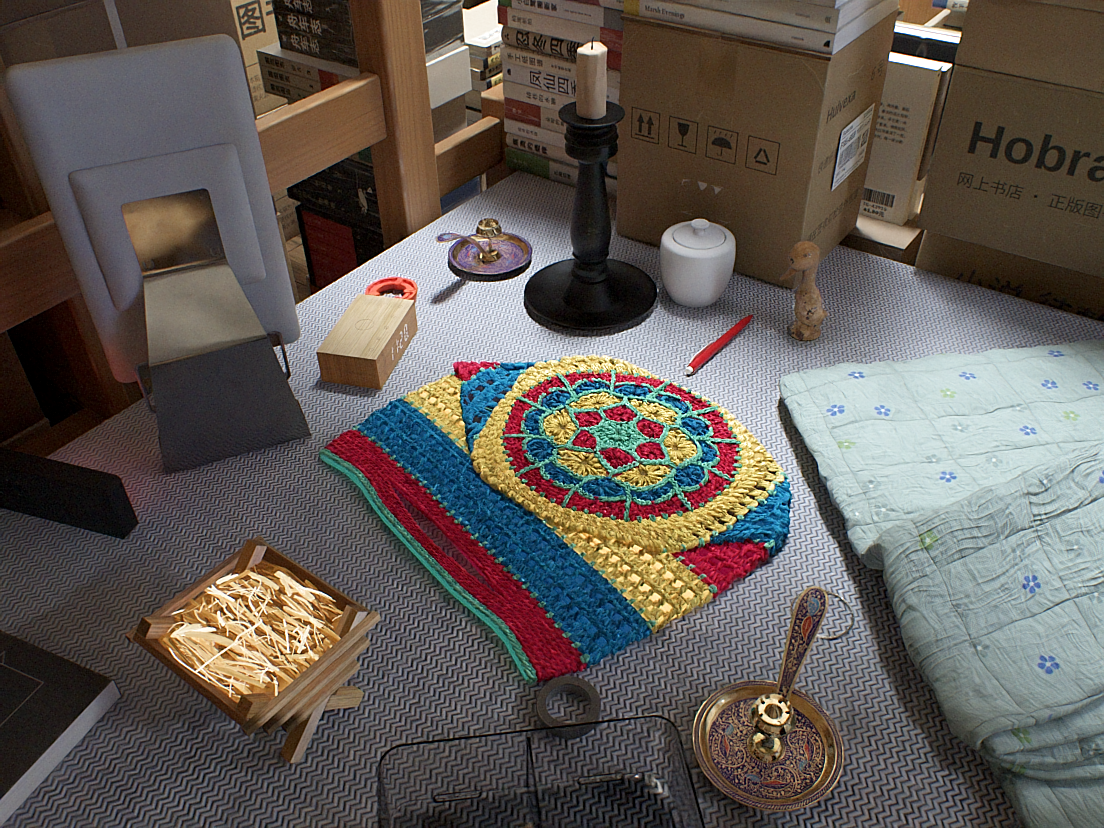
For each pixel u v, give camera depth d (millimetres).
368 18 1227
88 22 1071
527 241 1312
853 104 1159
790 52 1066
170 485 980
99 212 848
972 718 699
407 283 1242
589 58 1023
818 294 1122
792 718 707
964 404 980
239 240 912
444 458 983
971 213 1179
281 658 712
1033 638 757
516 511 923
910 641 758
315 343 1164
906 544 789
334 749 750
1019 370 1021
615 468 956
